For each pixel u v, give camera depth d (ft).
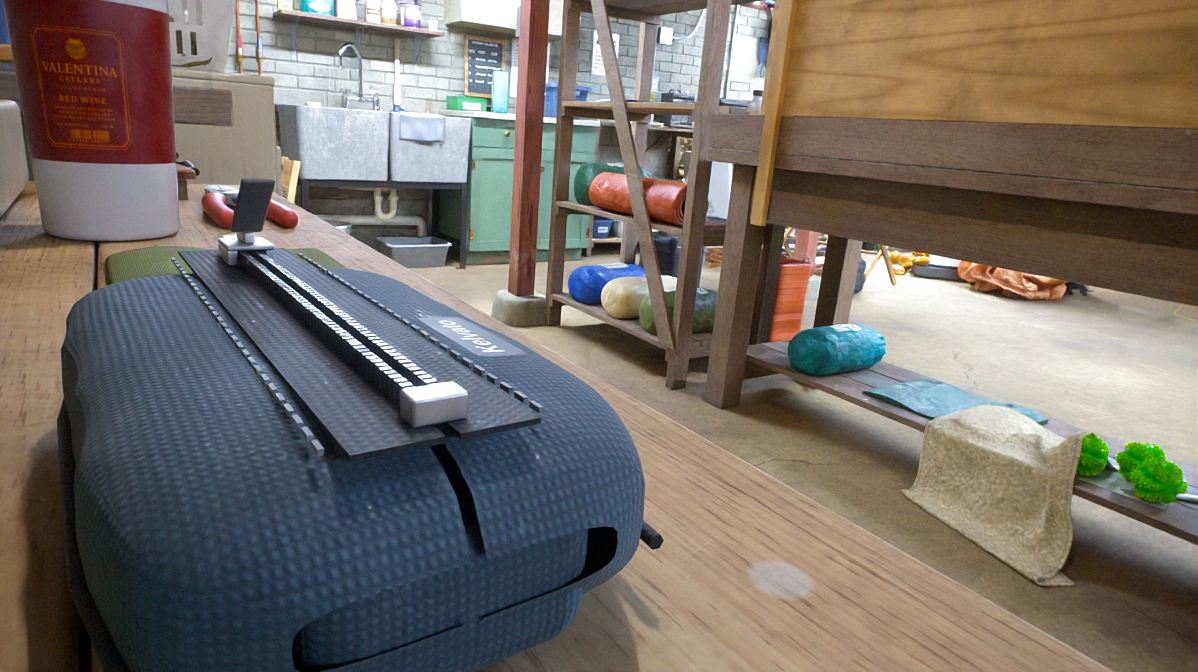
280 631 0.286
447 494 0.335
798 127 6.284
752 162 6.770
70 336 0.512
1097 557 5.355
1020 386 9.298
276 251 0.742
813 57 6.086
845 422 7.631
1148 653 4.331
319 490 0.316
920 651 0.425
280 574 0.290
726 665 0.402
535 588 0.363
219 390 0.385
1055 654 0.431
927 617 0.457
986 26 4.884
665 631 0.426
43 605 0.409
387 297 0.603
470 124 13.300
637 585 0.467
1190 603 4.867
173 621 0.279
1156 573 5.200
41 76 1.313
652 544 0.438
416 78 14.445
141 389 0.391
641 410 0.763
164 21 1.423
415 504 0.326
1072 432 6.162
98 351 0.462
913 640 0.434
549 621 0.375
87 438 0.366
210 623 0.279
